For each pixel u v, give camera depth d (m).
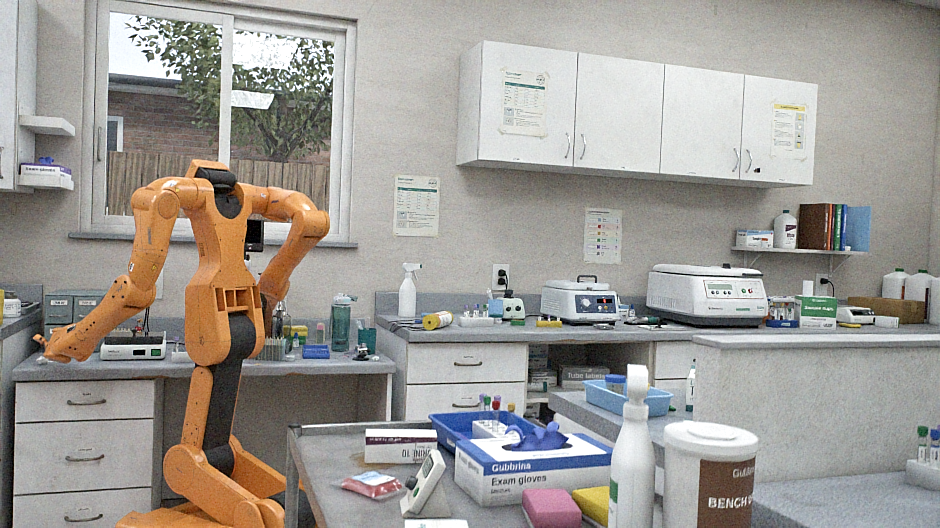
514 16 3.625
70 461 2.528
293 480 1.464
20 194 2.981
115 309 2.161
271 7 3.271
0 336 2.424
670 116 3.555
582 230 3.792
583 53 3.395
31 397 2.482
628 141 3.488
